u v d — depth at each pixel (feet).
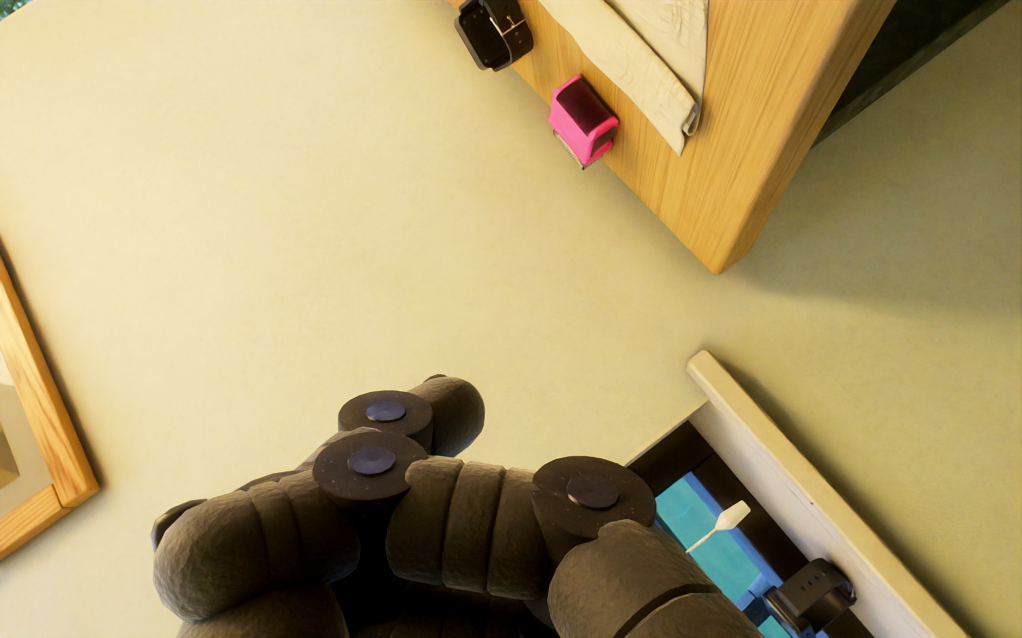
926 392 1.495
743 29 0.905
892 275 1.597
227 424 1.732
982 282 1.559
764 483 1.636
